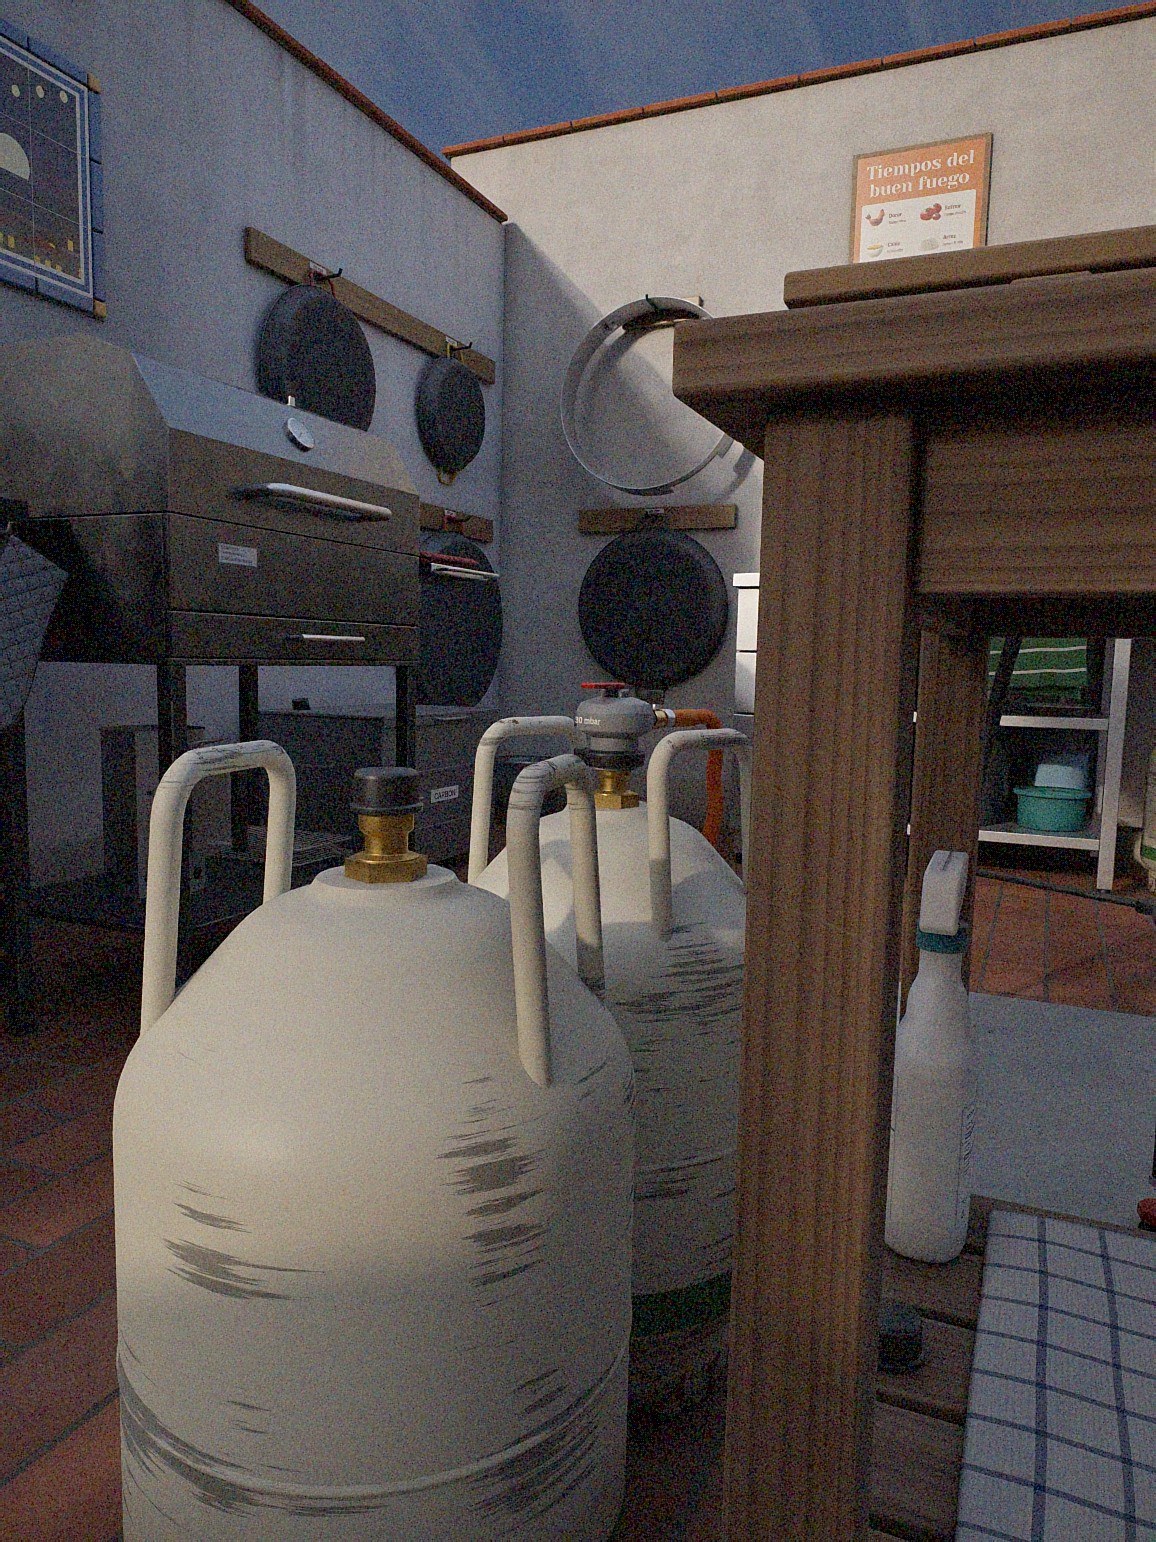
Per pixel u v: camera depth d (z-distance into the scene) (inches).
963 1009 28.38
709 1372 35.56
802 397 13.16
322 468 75.57
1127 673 110.26
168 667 64.04
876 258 139.01
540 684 165.51
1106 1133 56.54
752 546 149.81
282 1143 19.15
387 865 23.39
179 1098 20.25
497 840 143.09
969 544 13.18
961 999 28.46
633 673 156.10
